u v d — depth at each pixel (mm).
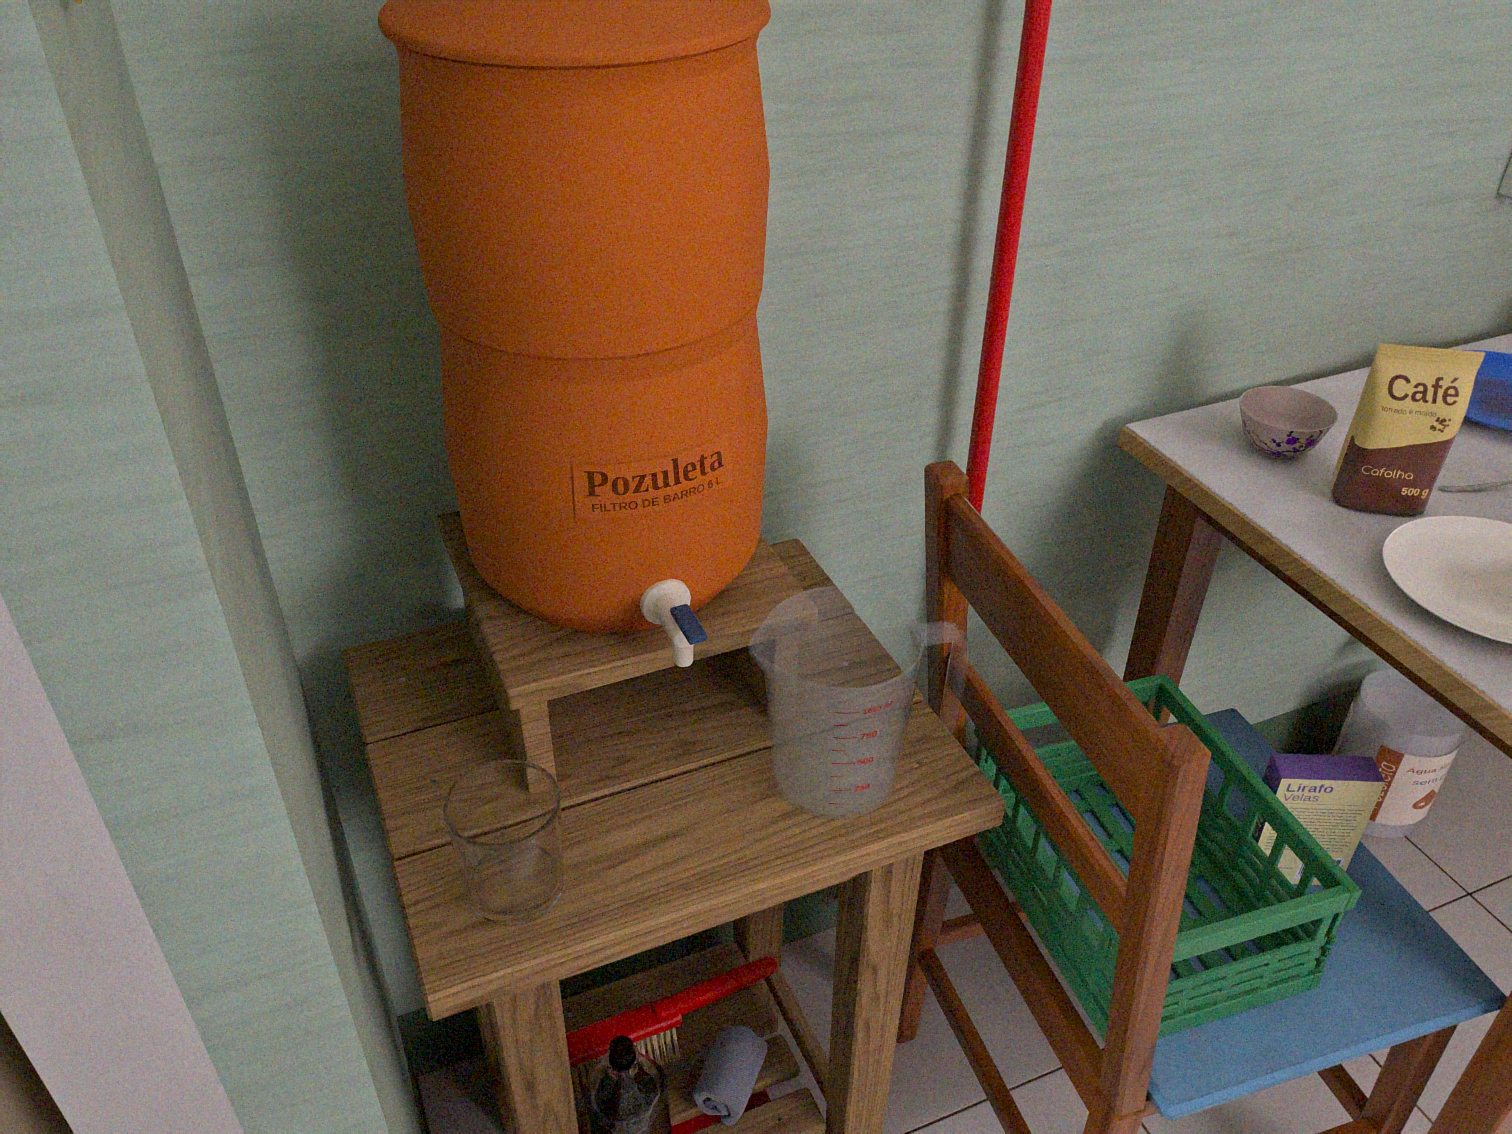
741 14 730
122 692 527
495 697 1055
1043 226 1210
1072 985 1139
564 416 809
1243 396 1321
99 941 597
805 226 1106
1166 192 1247
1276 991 1121
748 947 1476
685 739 1026
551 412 809
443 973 843
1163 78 1169
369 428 1048
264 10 846
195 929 617
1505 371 1453
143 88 844
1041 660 961
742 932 1478
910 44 1048
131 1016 633
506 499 857
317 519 1075
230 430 998
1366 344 1501
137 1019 635
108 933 597
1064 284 1261
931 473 1066
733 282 803
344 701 1194
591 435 815
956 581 1096
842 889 1096
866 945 1083
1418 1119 1515
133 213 579
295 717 894
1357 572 1148
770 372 1178
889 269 1167
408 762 1005
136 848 575
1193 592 1436
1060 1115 1518
